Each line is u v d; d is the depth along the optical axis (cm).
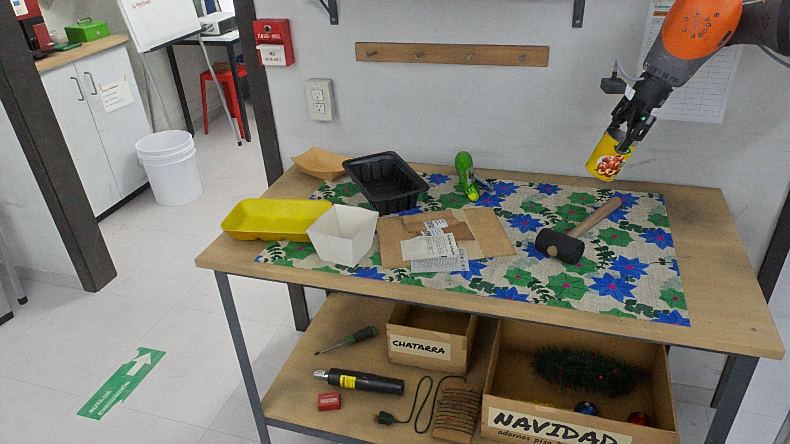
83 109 280.5
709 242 120.4
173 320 230.3
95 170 292.1
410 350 164.0
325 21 151.7
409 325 182.6
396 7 143.9
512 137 152.7
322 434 152.2
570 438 134.4
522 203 139.2
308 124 170.5
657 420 142.5
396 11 144.5
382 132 164.2
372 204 140.0
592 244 122.0
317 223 120.6
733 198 143.1
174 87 391.7
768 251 146.4
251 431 180.3
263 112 171.6
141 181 325.2
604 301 105.5
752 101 130.1
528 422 135.9
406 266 118.4
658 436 125.4
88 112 283.6
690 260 115.3
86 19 315.2
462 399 154.1
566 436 134.4
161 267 264.3
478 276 114.3
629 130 119.6
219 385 198.2
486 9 137.5
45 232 239.4
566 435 134.2
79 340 222.8
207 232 289.9
